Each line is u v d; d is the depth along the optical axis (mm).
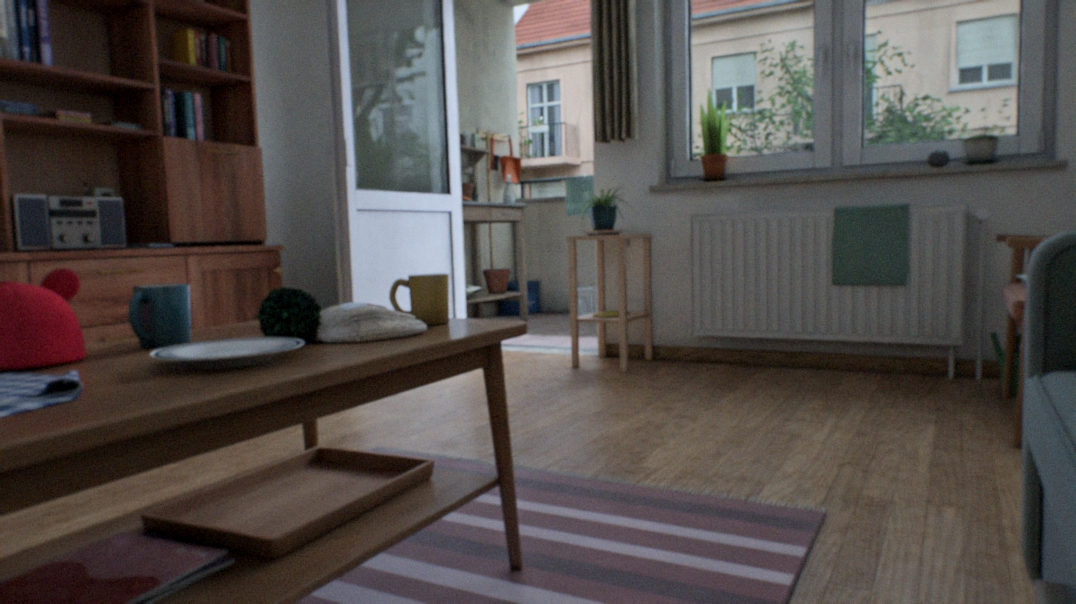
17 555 1105
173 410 752
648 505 1723
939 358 3136
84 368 998
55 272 1085
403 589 1347
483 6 5795
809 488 1822
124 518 1240
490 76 5895
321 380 927
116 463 755
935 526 1574
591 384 3158
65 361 1025
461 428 2493
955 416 2462
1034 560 1133
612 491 1823
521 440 2325
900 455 2063
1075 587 809
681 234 3628
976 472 1906
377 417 2685
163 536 1124
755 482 1877
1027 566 1149
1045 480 796
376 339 1179
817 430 2340
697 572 1379
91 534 1175
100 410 736
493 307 5980
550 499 1781
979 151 2996
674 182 3755
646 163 3680
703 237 3471
